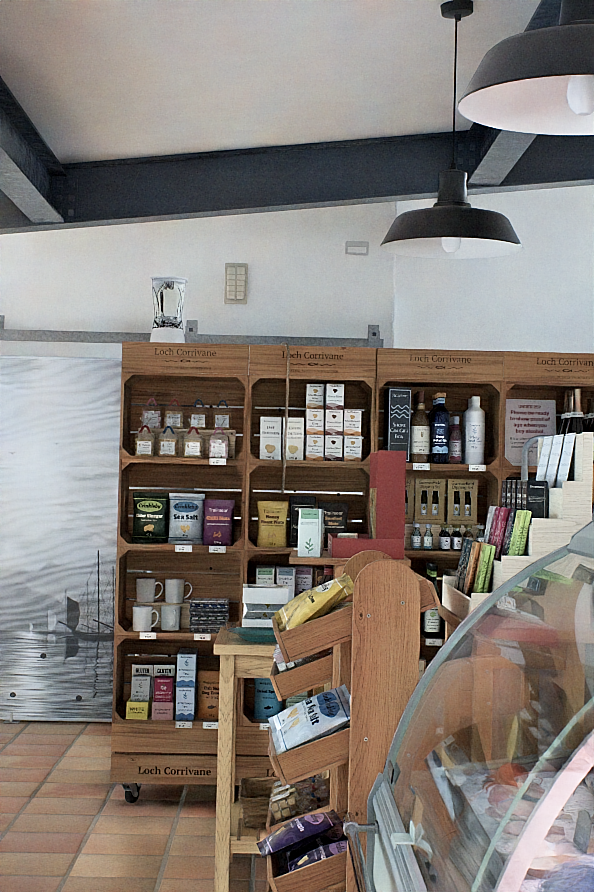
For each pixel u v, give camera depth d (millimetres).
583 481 3460
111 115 5907
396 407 6231
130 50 5055
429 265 8153
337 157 6766
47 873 5104
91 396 8186
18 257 8274
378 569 3445
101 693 8155
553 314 8156
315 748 3455
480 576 3585
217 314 8283
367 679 3439
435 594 3471
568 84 2741
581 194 8171
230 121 6174
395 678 3442
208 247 8289
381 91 5896
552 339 8154
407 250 5014
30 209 6364
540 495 3626
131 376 6203
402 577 3447
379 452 4289
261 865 5279
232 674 4826
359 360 6200
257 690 6284
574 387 6317
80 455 8179
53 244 8278
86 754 7274
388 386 6523
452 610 3813
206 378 6315
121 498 6201
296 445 6228
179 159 6734
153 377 6334
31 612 8159
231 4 4659
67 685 8153
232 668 4826
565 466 3664
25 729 7937
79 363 8188
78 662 8157
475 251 5028
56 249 8278
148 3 4581
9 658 8152
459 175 4807
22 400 8180
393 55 5395
